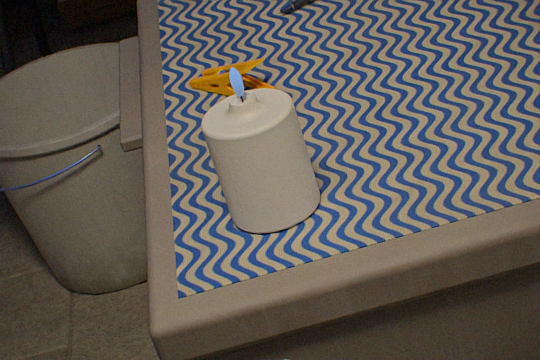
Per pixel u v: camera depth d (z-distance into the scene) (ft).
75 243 7.026
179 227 4.044
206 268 3.834
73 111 7.554
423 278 3.669
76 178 6.782
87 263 7.103
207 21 5.172
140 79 4.950
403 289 3.679
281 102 3.820
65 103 7.531
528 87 4.190
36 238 7.163
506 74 4.288
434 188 3.872
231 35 5.020
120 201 6.929
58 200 6.860
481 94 4.227
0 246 7.901
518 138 3.972
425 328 3.785
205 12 5.243
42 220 6.987
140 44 5.178
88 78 7.485
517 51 4.389
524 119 4.048
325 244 3.783
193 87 4.739
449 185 3.865
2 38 7.961
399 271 3.653
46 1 10.755
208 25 5.141
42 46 9.582
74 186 6.807
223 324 3.679
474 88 4.267
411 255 3.654
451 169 3.929
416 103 4.282
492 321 3.795
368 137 4.189
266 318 3.682
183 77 4.840
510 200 3.731
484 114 4.127
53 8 10.606
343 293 3.668
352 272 3.660
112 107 7.530
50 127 7.540
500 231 3.642
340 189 3.991
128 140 4.694
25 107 7.446
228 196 3.886
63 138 6.620
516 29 4.509
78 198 6.850
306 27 4.917
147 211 4.180
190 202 4.143
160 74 4.913
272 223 3.866
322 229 3.846
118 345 6.832
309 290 3.660
